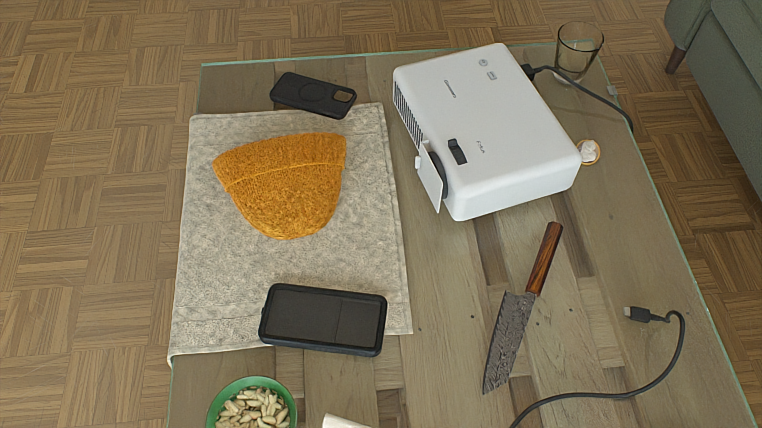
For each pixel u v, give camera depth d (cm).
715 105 150.8
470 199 93.8
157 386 126.3
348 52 183.9
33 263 142.1
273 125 111.9
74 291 138.2
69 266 141.8
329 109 112.6
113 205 151.6
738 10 134.9
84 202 152.0
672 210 152.9
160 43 185.2
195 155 107.6
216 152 108.2
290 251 97.0
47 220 148.9
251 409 82.7
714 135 167.2
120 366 128.6
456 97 103.2
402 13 194.4
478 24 191.9
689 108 172.8
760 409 125.1
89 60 180.7
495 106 102.1
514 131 99.1
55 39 185.7
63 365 128.5
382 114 113.8
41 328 133.1
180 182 155.8
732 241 148.0
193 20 191.3
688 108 172.8
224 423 80.8
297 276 94.6
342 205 102.2
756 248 146.9
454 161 95.4
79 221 148.8
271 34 188.0
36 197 152.7
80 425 121.7
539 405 83.7
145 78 176.7
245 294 92.7
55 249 144.3
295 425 79.8
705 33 152.5
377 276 94.7
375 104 115.2
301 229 97.2
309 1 197.3
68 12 192.9
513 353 87.9
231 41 186.0
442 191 96.2
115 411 123.3
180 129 165.9
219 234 98.7
